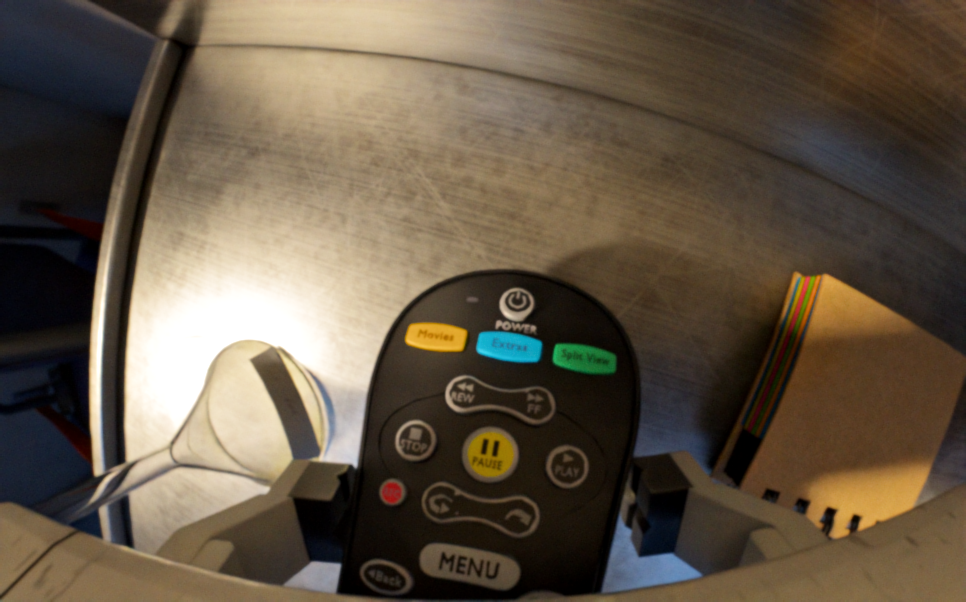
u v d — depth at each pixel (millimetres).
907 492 94
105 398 153
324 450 145
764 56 71
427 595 69
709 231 122
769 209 119
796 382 100
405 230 136
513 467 80
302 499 75
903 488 94
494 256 132
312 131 138
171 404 156
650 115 123
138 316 156
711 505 71
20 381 525
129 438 163
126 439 163
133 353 158
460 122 131
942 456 110
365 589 70
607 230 127
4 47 190
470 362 93
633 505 88
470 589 70
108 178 658
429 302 102
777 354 114
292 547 74
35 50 207
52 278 363
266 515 69
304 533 77
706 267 123
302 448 138
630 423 87
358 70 135
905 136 69
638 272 126
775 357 114
